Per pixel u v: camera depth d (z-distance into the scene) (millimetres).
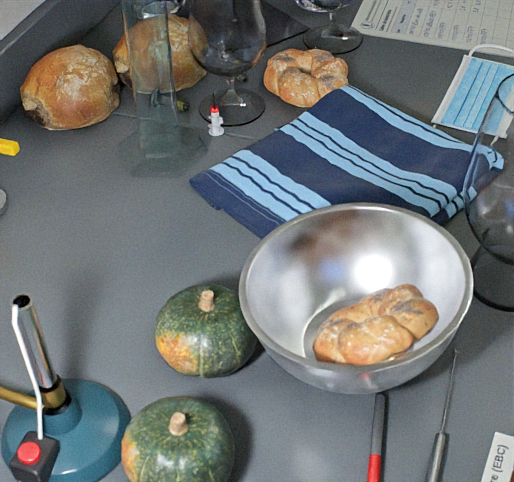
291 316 650
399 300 574
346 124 820
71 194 783
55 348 649
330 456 572
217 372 602
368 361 547
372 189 752
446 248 619
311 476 561
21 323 502
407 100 876
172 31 878
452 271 615
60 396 552
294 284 660
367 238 664
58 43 940
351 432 586
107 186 789
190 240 732
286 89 860
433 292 636
